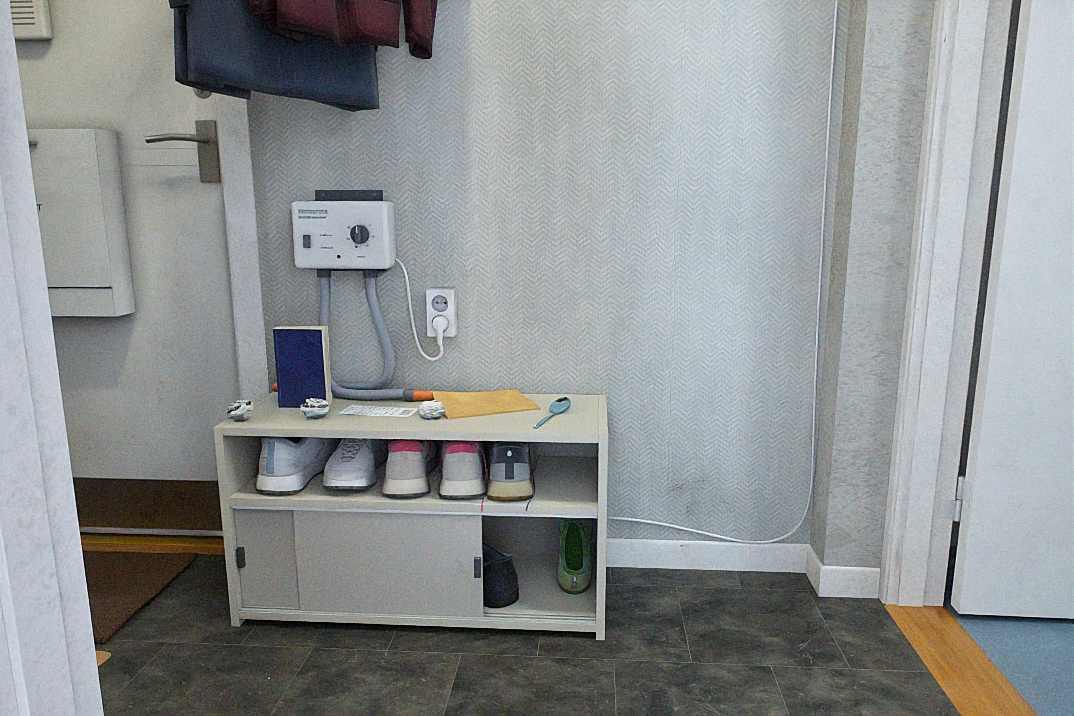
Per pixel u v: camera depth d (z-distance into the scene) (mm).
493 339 1827
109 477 2049
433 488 1641
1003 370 1553
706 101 1686
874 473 1712
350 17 1437
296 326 1698
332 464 1621
